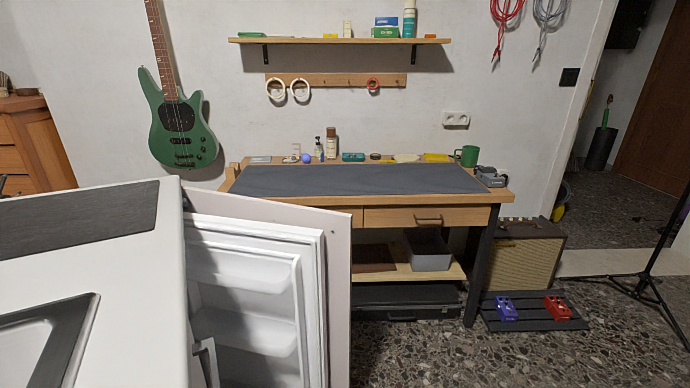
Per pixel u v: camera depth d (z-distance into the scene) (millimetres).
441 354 1430
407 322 1599
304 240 756
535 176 1821
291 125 1646
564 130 1701
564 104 1654
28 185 1548
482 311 1617
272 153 1705
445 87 1595
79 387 338
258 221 818
